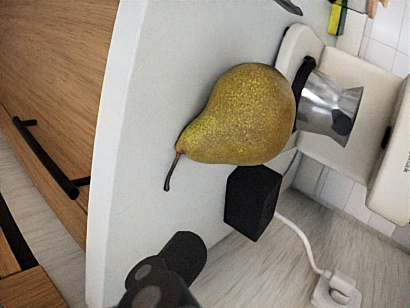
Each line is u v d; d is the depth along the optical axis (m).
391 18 0.536
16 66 0.402
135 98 0.185
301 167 0.699
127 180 0.208
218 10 0.219
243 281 0.382
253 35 0.280
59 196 0.334
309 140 0.470
